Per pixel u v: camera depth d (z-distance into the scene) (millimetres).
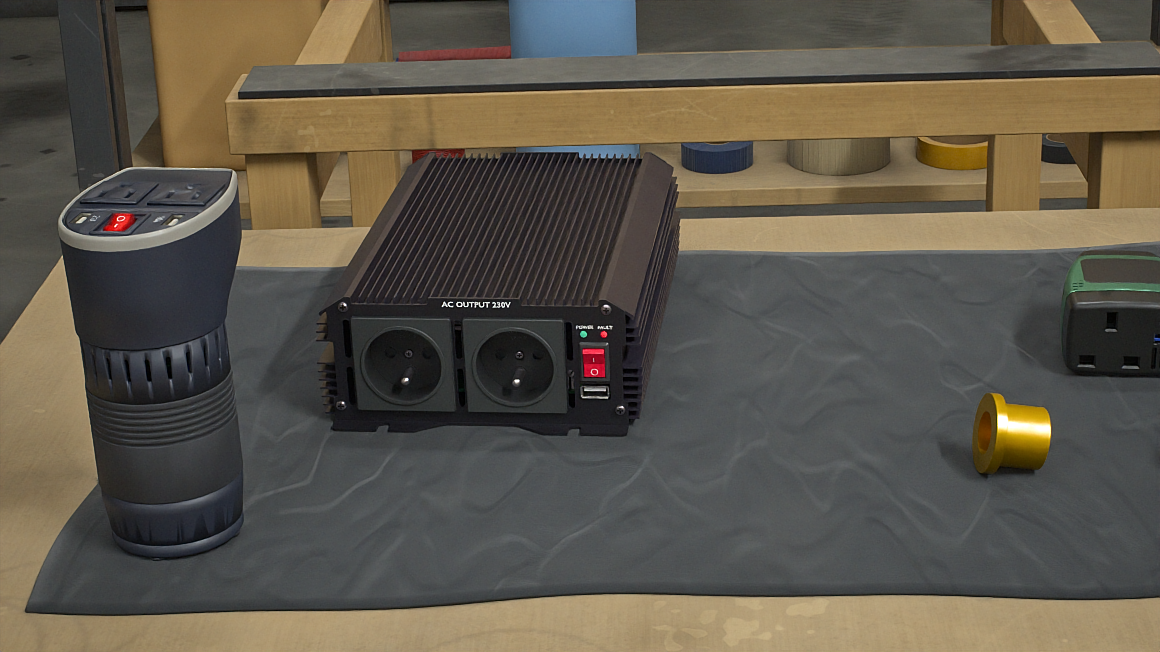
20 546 1024
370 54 1959
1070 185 2326
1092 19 4022
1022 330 1216
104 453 989
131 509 992
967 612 937
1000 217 1389
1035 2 1891
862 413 1124
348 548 1008
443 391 1118
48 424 1150
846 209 3113
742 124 1552
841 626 930
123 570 995
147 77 3888
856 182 2344
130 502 991
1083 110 1541
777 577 967
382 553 1002
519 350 1122
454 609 955
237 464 1008
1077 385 1146
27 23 4283
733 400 1144
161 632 945
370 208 2116
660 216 1228
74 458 1110
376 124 1559
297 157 1584
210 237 965
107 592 976
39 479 1089
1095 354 1147
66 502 1064
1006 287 1275
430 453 1099
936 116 1546
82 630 949
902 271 1304
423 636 935
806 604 948
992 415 1041
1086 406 1122
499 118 1555
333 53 1818
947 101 1542
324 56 1811
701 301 1273
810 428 1109
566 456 1090
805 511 1026
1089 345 1146
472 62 1602
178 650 931
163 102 2426
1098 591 945
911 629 925
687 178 2376
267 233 1411
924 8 4136
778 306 1262
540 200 1253
